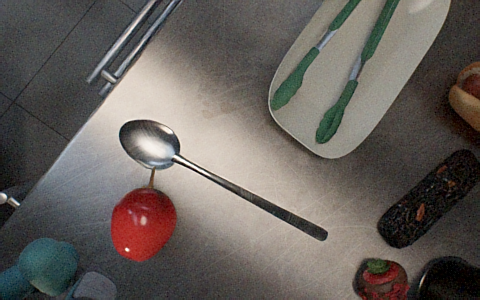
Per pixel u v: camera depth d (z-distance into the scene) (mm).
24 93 1207
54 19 1222
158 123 392
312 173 433
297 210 429
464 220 470
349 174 441
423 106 459
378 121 420
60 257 207
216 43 411
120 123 393
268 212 423
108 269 391
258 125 420
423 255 460
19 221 375
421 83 458
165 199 365
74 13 1234
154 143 398
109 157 391
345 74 431
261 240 422
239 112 416
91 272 201
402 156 454
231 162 415
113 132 392
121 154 393
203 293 410
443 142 464
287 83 381
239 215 417
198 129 408
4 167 1196
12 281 227
